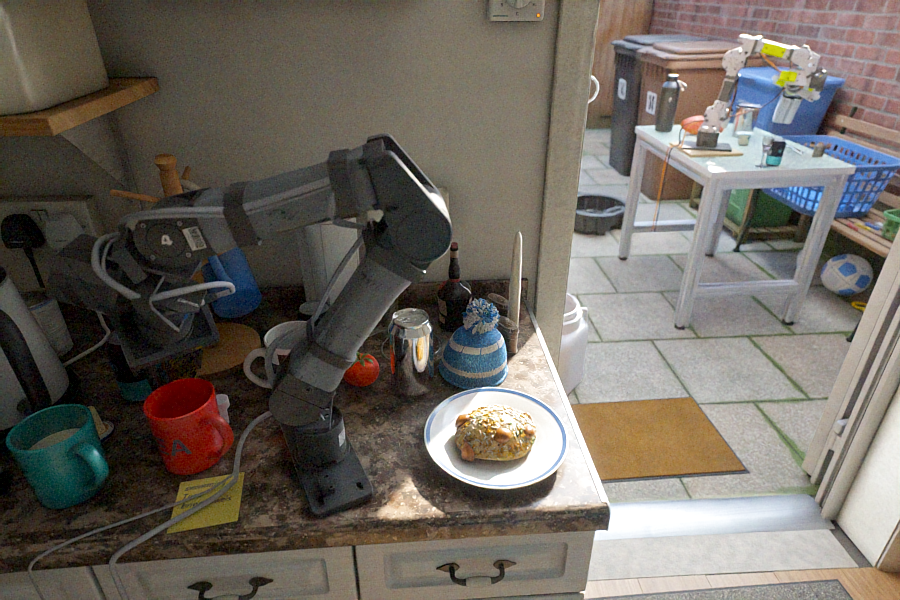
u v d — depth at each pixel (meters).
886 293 1.558
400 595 0.754
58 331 0.936
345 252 0.920
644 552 1.658
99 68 0.768
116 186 0.968
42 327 0.912
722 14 4.512
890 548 1.576
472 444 0.730
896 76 2.962
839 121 3.176
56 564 0.648
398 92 0.926
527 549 0.733
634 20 5.741
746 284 2.648
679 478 1.904
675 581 1.580
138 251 0.582
